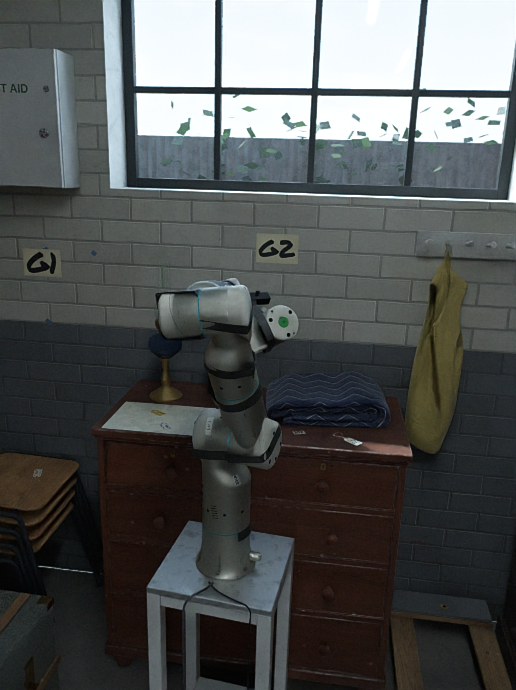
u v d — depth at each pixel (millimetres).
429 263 2159
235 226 2222
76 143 2206
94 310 2396
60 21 2110
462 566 2478
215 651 2136
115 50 2210
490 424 2293
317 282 2236
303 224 2184
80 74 2150
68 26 2110
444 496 2403
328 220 2168
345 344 2287
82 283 2371
